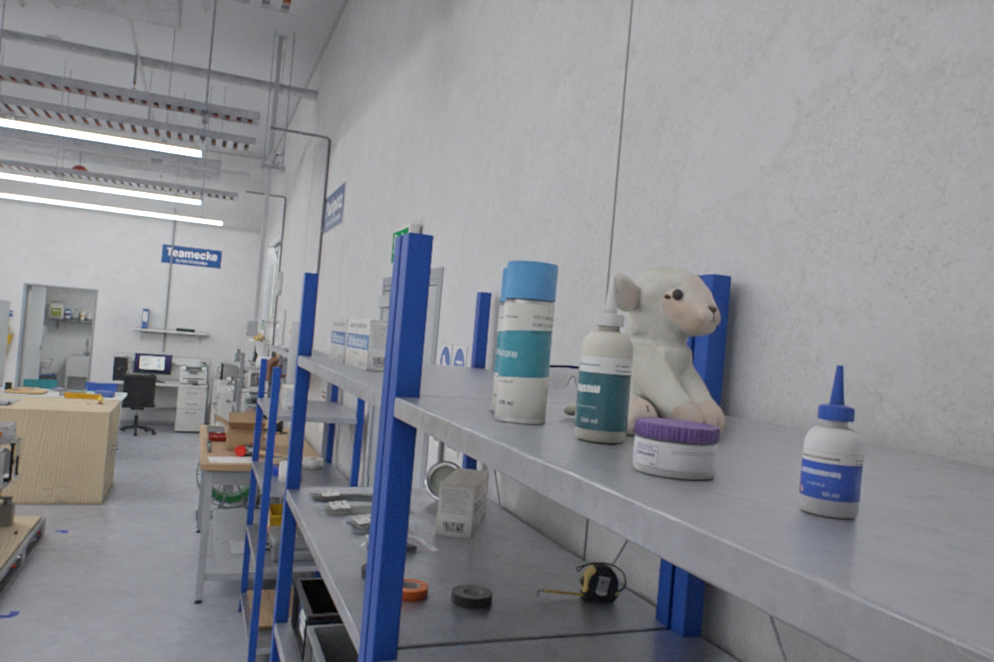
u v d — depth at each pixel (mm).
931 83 1044
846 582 357
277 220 10676
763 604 392
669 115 1643
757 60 1388
